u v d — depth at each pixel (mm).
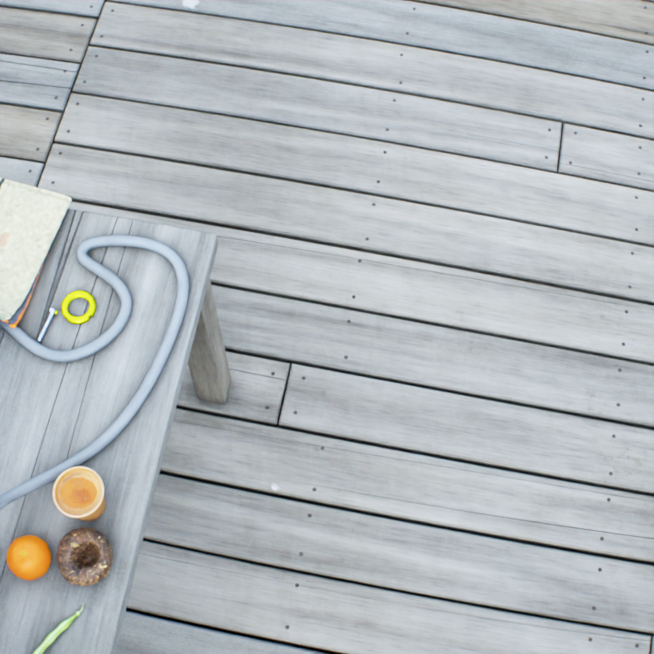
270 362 2332
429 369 2327
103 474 1597
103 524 1568
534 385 2313
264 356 2354
